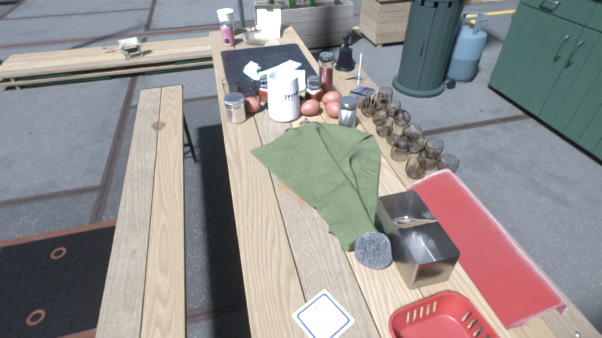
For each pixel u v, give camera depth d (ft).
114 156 7.817
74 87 10.435
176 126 5.929
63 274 5.491
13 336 4.762
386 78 10.669
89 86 10.476
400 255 2.495
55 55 11.042
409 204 2.892
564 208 6.446
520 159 7.562
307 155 3.661
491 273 3.458
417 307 2.192
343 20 12.030
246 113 4.348
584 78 7.286
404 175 4.889
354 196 3.050
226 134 3.996
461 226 3.945
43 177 7.293
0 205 6.681
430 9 8.340
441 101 9.541
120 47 11.396
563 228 6.085
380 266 2.465
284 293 2.458
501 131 8.392
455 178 4.359
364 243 2.472
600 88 7.015
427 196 4.325
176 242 4.035
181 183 4.816
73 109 9.437
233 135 3.979
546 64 8.067
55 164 7.621
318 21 11.834
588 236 5.947
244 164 3.573
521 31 8.567
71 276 5.455
